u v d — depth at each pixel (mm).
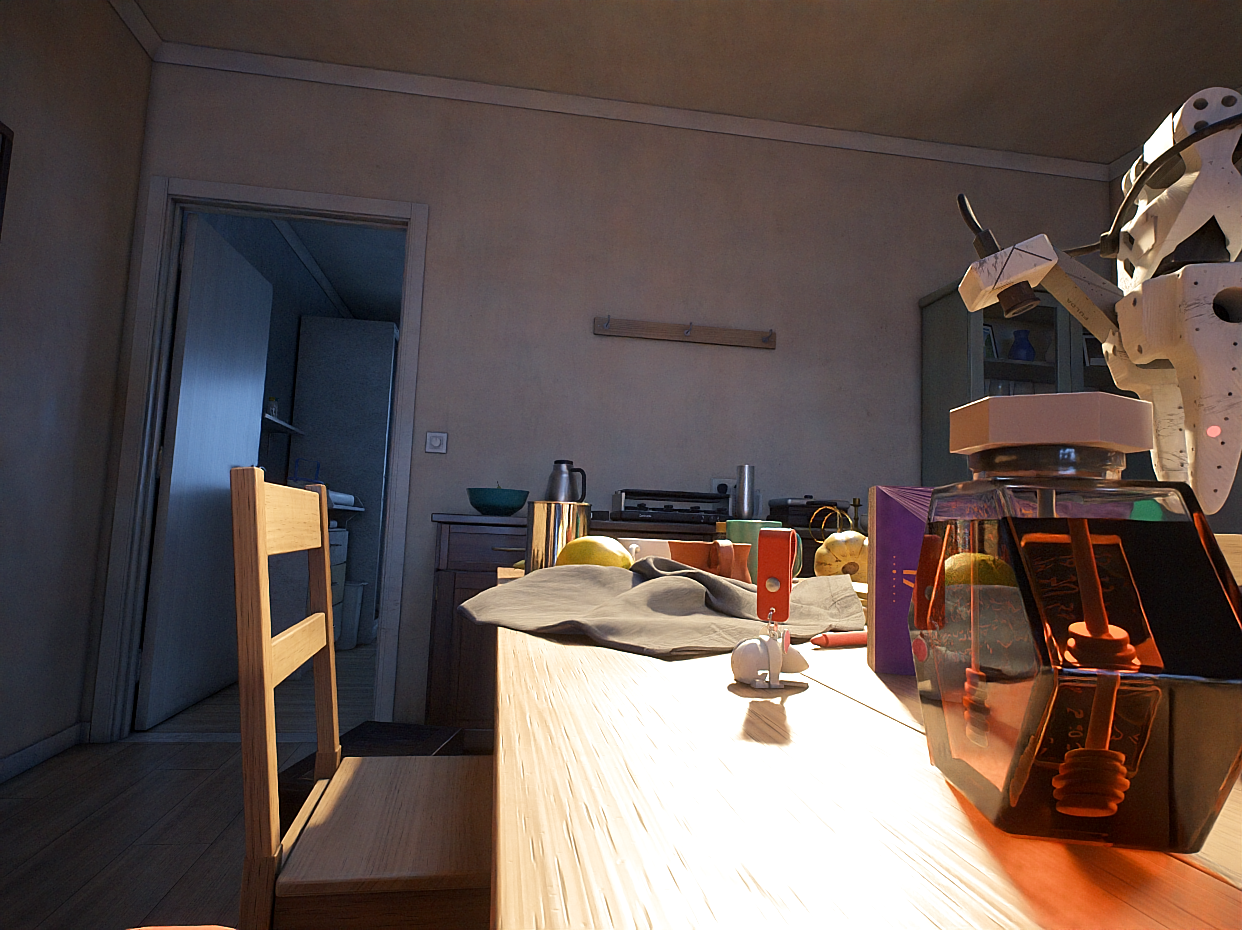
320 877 747
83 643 2554
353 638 4609
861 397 3114
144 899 1543
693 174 3090
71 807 1998
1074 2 2364
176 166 2776
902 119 3060
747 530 987
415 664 2745
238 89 2837
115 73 2548
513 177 2971
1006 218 3298
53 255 2263
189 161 2785
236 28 2669
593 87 2932
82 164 2386
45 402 2265
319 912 756
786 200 3143
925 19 2470
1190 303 290
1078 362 2896
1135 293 317
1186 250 313
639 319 2997
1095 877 178
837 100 2947
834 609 696
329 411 4904
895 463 3110
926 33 2538
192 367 2920
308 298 5143
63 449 2372
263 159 2827
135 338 2688
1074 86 2793
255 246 4028
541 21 2562
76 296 2395
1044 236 345
